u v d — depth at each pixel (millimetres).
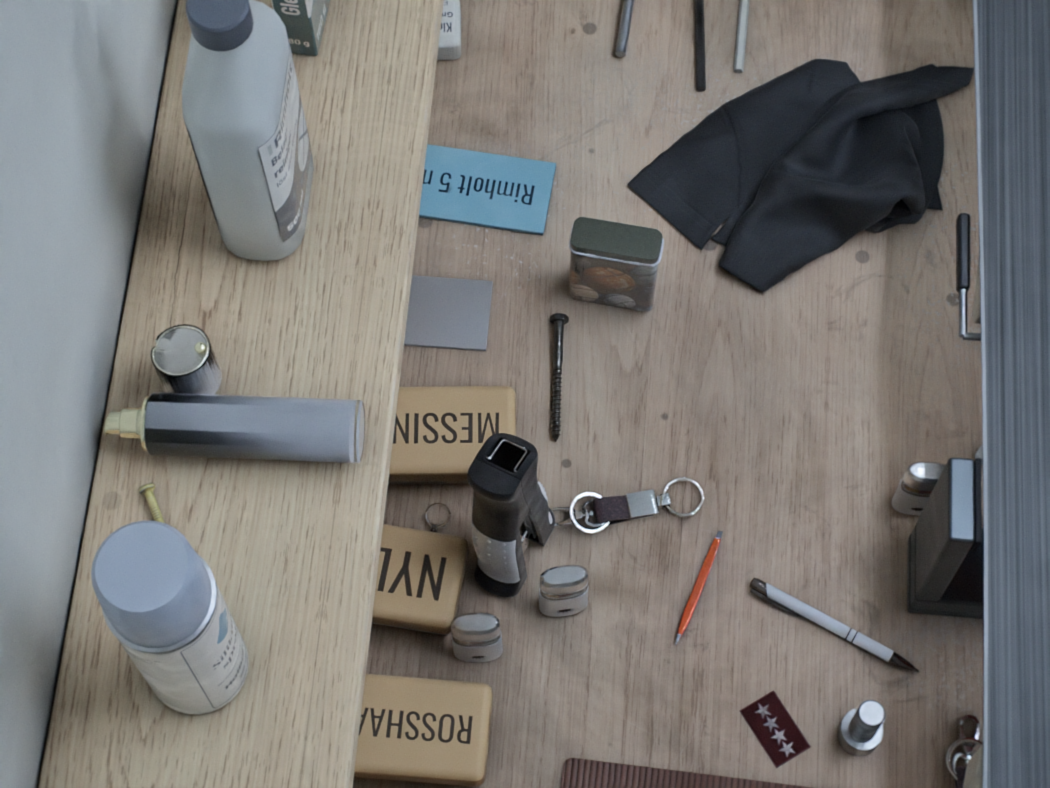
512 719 1472
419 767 1420
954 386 1571
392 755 1424
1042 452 1366
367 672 1487
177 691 1001
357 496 1093
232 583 1075
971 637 1493
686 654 1490
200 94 1008
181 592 902
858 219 1591
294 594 1072
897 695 1477
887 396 1569
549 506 1536
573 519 1519
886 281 1607
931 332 1589
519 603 1506
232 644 1002
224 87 1004
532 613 1503
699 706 1475
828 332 1590
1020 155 1455
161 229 1158
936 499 1406
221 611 965
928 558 1422
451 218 1627
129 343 1130
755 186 1634
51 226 990
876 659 1487
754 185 1638
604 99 1675
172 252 1152
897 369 1577
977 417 1561
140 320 1135
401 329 1133
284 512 1090
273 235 1116
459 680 1484
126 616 900
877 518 1530
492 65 1689
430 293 1604
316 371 1122
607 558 1519
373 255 1150
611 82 1681
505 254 1620
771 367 1579
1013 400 1381
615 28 1701
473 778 1419
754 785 1449
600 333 1592
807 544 1522
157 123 1185
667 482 1543
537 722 1471
